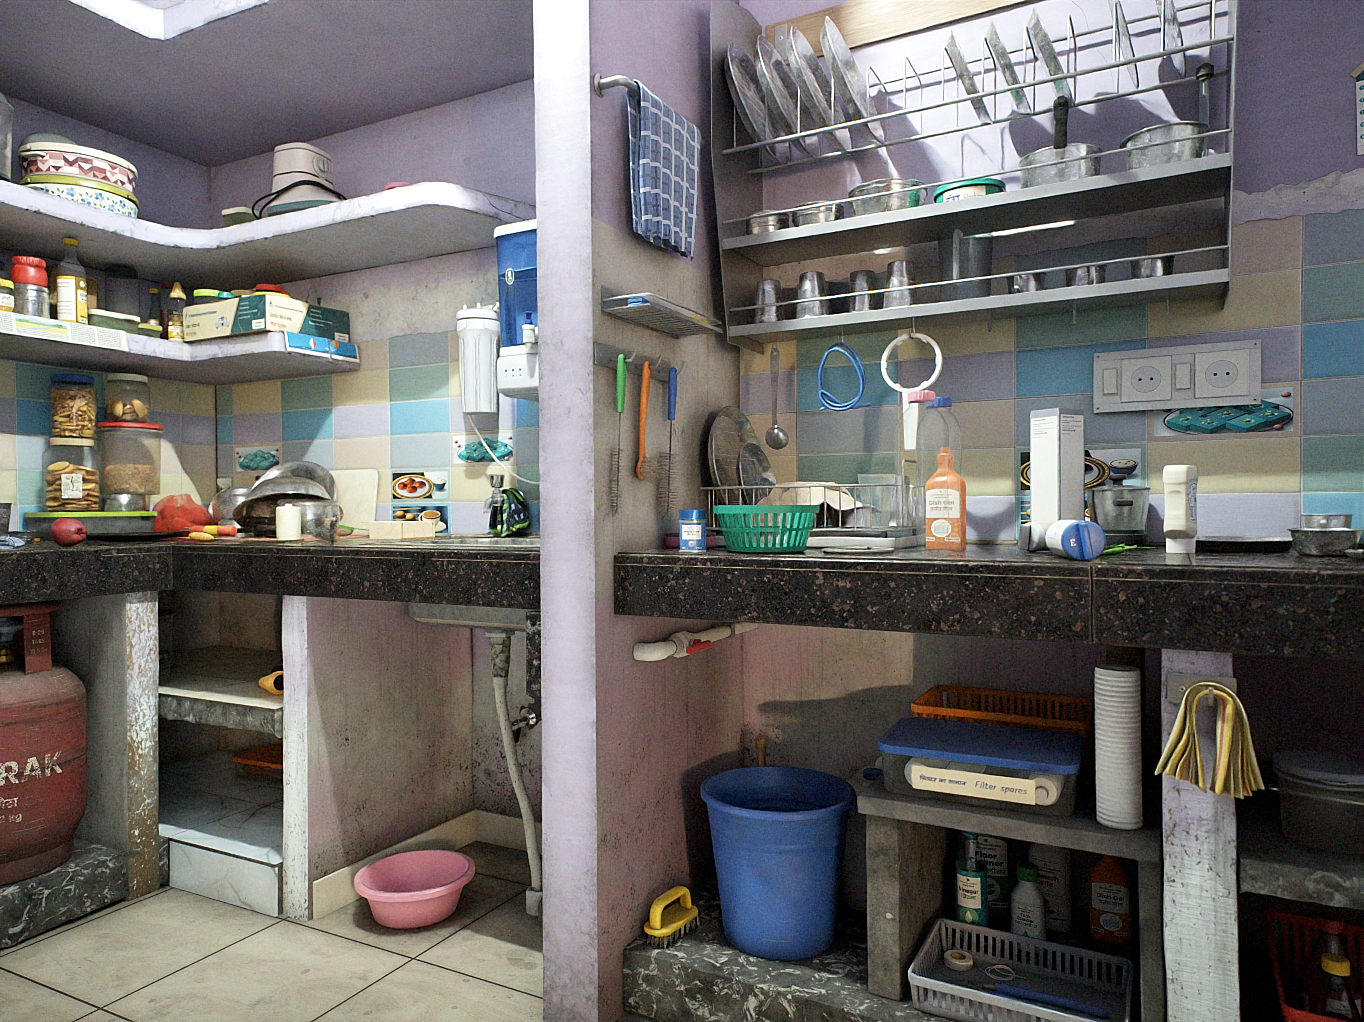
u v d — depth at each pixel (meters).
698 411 1.987
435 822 2.463
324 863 2.142
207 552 2.235
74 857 2.201
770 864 1.631
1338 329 1.624
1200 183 1.627
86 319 2.500
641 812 1.766
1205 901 1.251
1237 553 1.501
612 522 1.675
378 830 2.286
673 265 1.886
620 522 1.700
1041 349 1.855
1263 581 1.195
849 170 2.052
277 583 2.116
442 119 2.624
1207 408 1.718
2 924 1.999
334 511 2.478
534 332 2.191
